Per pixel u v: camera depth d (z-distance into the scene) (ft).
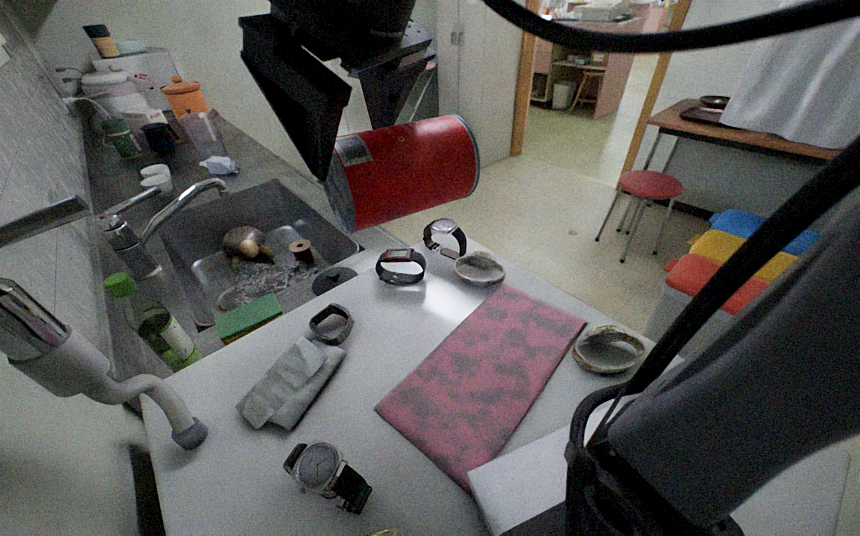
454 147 1.000
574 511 0.657
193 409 1.341
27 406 0.995
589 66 12.321
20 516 0.787
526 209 8.089
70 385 0.857
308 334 1.608
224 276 3.323
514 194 8.686
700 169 7.068
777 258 4.193
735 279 0.565
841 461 1.091
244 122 7.934
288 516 1.050
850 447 1.458
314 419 1.285
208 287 3.208
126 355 1.713
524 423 1.235
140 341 2.009
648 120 5.772
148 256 2.438
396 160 0.923
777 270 4.028
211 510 1.072
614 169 9.517
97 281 1.998
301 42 0.712
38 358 0.790
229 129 5.194
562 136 11.699
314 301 1.778
